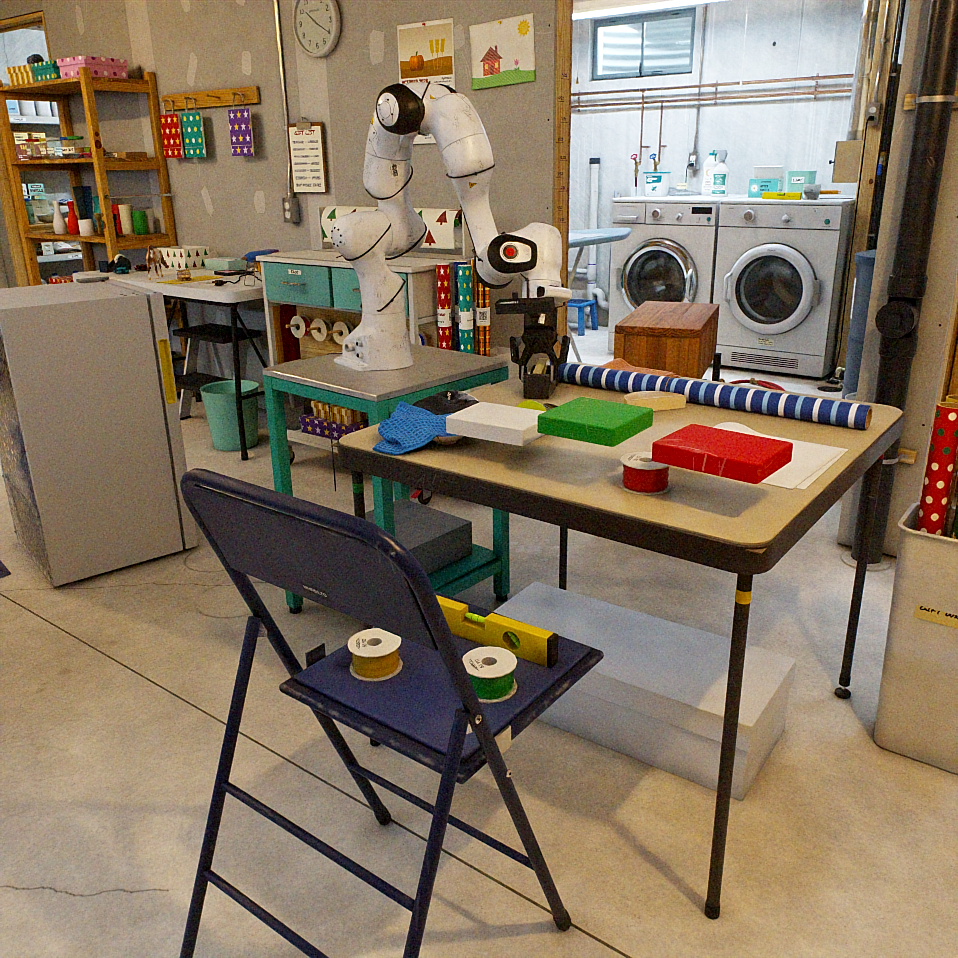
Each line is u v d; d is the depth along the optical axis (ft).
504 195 10.619
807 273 15.565
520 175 10.402
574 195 21.326
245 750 6.195
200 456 12.510
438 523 7.970
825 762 5.978
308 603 8.261
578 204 21.328
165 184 14.518
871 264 12.081
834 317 15.966
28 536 9.044
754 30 17.770
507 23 9.936
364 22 11.175
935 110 7.349
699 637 6.416
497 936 4.674
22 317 7.766
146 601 8.348
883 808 5.548
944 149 7.485
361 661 4.336
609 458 5.018
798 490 4.490
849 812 5.518
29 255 15.691
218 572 8.921
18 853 5.293
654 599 8.233
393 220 6.913
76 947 4.648
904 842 5.270
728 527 4.052
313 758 6.100
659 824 5.444
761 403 5.773
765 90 17.965
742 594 4.079
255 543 3.665
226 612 8.118
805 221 15.455
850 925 4.707
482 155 6.073
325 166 12.300
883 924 4.710
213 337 13.238
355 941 4.657
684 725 5.690
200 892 4.287
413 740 3.946
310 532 3.273
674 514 4.211
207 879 4.264
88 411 8.338
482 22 10.135
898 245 7.839
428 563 7.667
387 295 7.040
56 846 5.343
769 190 16.587
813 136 17.654
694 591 8.373
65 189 24.718
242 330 13.690
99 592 8.540
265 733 6.377
